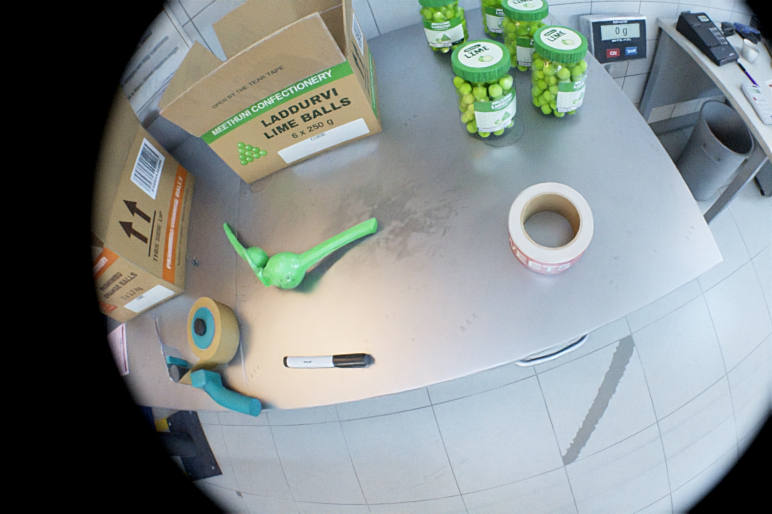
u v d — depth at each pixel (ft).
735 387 2.945
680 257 1.319
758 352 3.030
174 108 1.089
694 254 1.309
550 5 2.452
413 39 2.251
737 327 3.313
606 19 2.340
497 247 1.489
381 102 1.988
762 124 1.887
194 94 1.094
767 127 1.866
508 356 1.289
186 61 1.332
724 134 3.647
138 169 1.375
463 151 1.729
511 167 1.648
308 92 1.479
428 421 3.638
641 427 3.130
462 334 1.355
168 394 1.358
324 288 1.530
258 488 3.260
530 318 1.339
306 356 1.356
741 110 2.008
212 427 3.759
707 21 2.274
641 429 3.118
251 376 1.380
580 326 1.289
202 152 2.216
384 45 2.279
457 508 3.054
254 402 1.227
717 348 3.289
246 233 1.750
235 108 1.347
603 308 1.302
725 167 3.282
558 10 2.509
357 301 1.480
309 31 1.097
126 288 1.332
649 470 2.811
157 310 1.644
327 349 1.402
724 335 3.332
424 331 1.383
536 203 1.434
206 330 1.331
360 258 1.567
